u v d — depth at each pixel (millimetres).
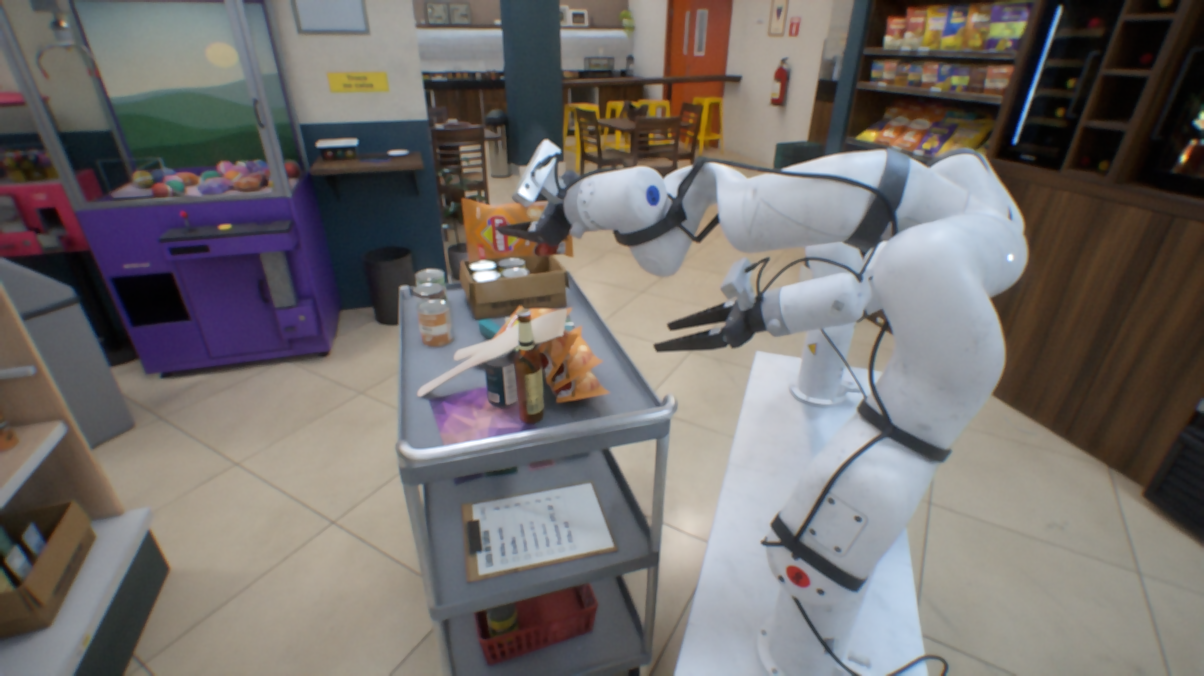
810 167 552
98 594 1435
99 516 1653
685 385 2784
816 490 525
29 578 1312
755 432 1213
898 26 2982
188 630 1631
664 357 3028
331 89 2984
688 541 1922
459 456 882
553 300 1527
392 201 3328
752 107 7871
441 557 1237
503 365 1072
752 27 7616
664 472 1119
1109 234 2146
